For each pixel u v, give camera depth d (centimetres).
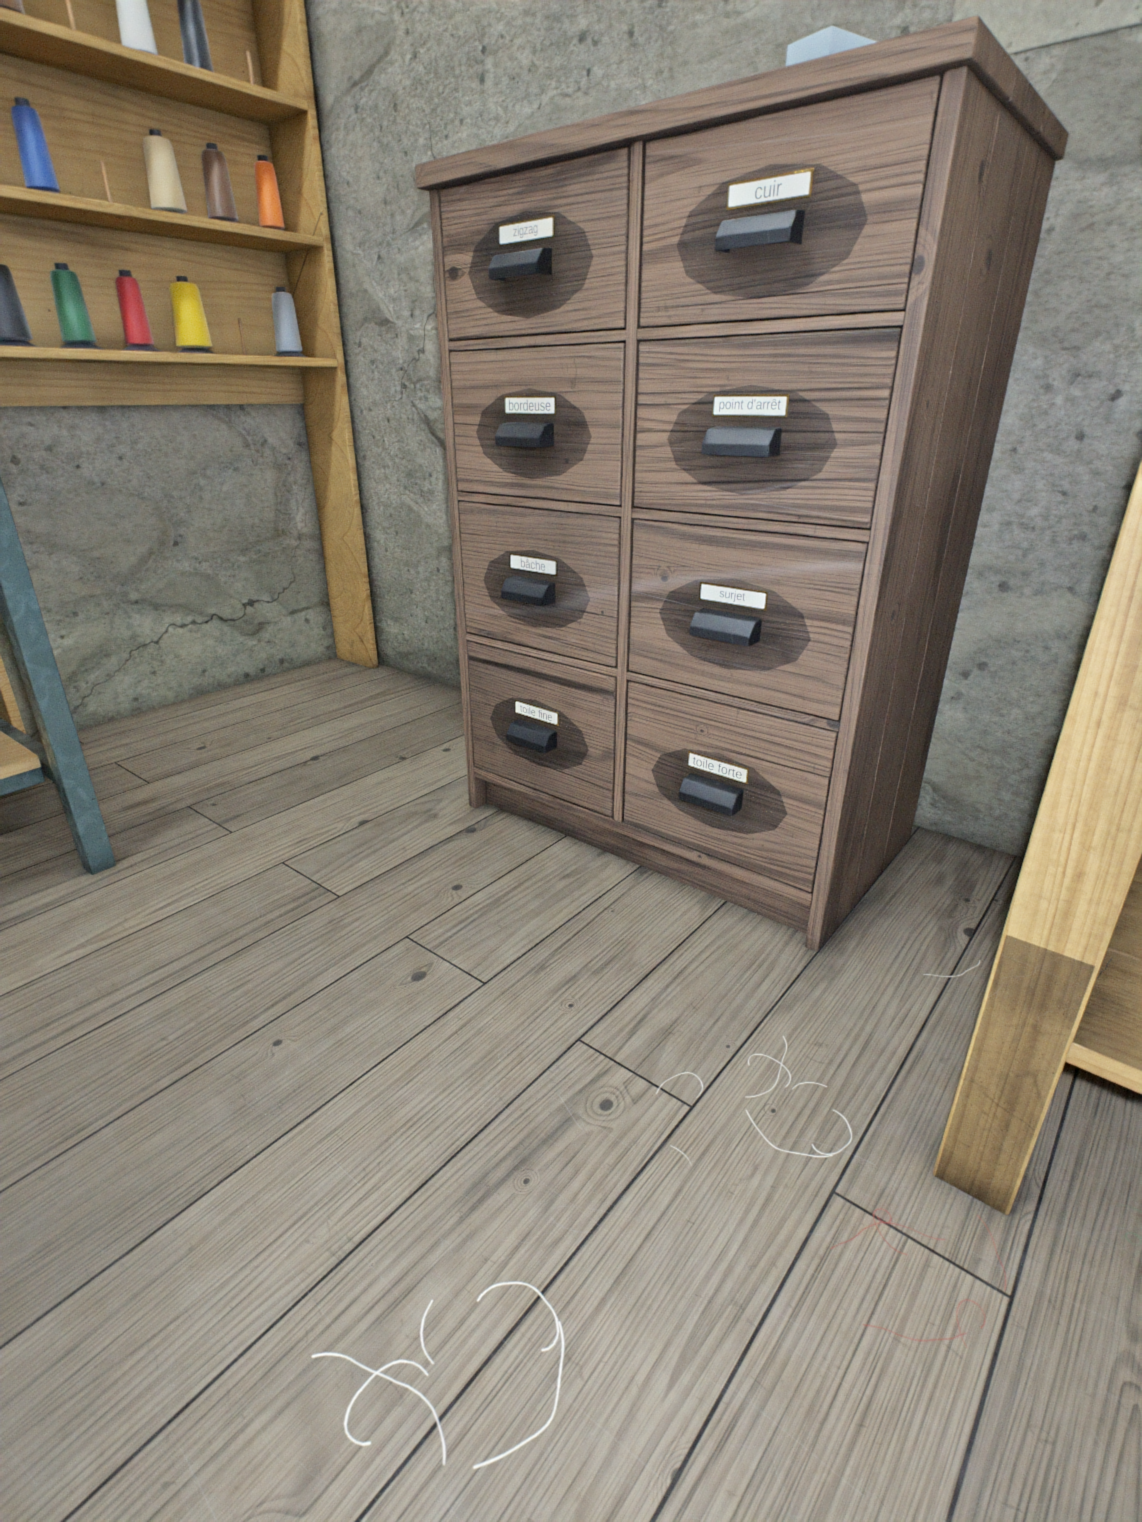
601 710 120.2
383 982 104.5
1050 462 111.2
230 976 105.8
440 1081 89.3
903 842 134.8
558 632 120.4
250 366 187.0
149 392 175.8
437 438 184.9
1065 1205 75.3
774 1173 78.6
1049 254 103.7
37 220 152.4
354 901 121.4
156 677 196.1
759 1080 89.2
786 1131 83.0
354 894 123.1
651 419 98.4
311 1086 88.8
